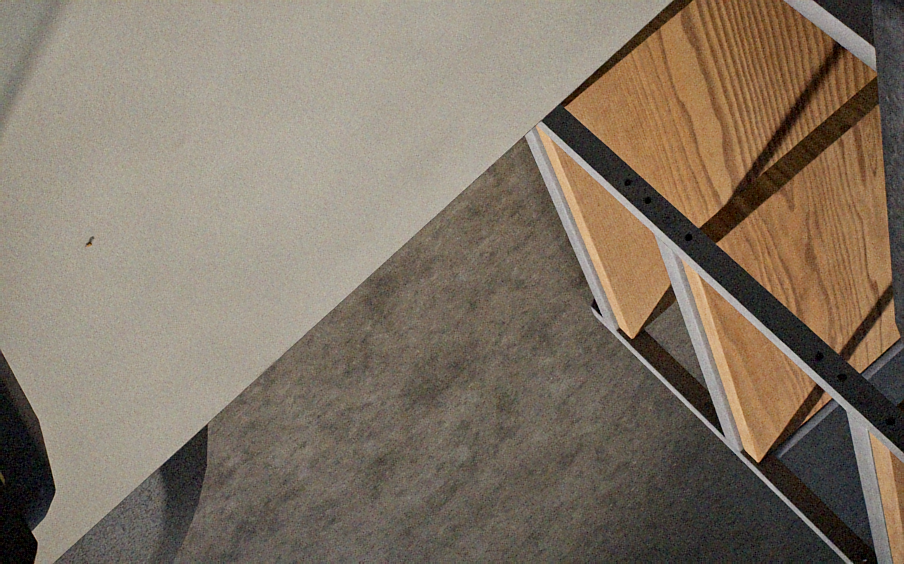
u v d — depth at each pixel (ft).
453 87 1.276
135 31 1.059
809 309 5.611
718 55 5.657
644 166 5.793
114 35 1.051
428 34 1.224
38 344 1.175
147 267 1.194
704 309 5.238
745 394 5.708
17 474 0.246
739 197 5.027
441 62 1.251
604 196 5.756
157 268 1.201
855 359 6.081
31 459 0.249
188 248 1.208
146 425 1.298
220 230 1.216
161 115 1.115
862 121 5.061
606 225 5.873
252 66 1.138
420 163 1.307
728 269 4.841
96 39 1.045
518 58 1.301
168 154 1.140
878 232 5.575
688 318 5.405
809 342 4.678
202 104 1.131
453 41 1.244
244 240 1.238
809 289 5.522
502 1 1.250
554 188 5.705
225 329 1.286
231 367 1.318
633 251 6.083
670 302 6.468
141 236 1.172
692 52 5.556
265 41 1.131
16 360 1.171
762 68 5.868
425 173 1.318
